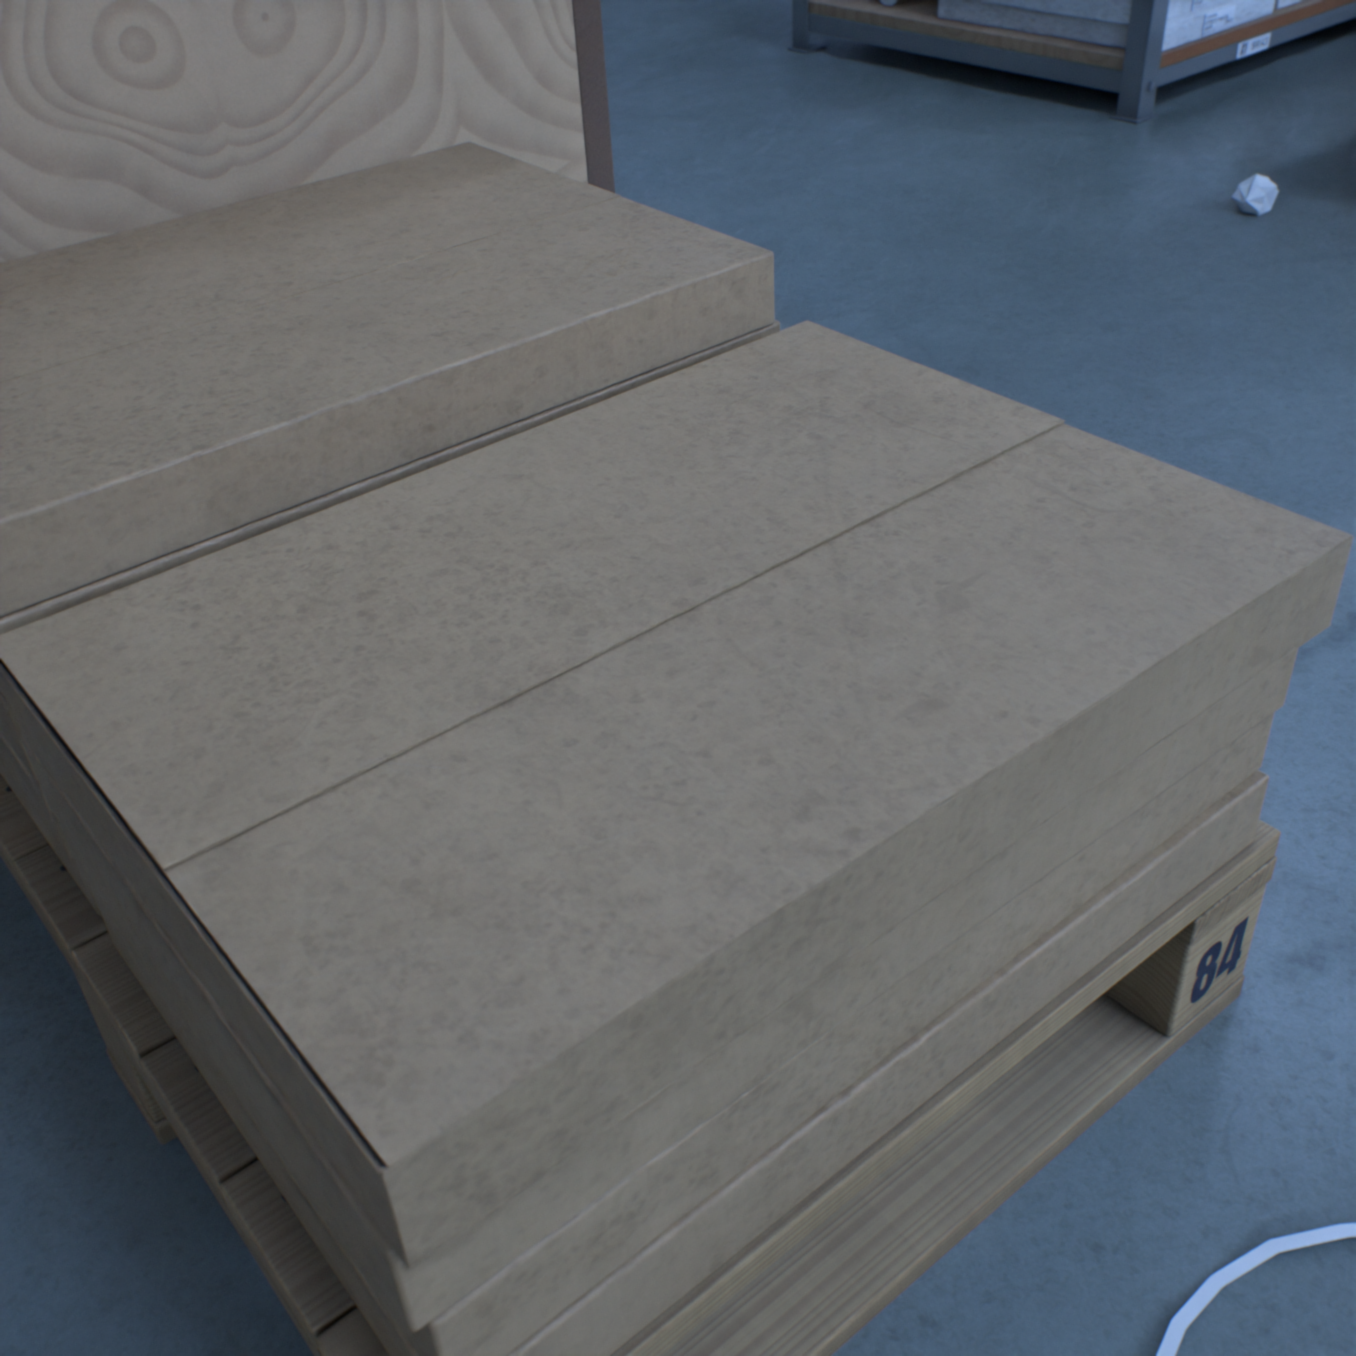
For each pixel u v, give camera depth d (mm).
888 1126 631
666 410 794
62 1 960
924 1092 639
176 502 696
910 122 2349
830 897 502
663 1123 512
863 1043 588
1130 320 1656
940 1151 756
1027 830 576
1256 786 736
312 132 1105
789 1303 693
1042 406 1492
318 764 557
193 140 1051
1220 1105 791
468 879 503
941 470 721
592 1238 516
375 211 973
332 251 913
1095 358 1579
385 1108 427
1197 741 662
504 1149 443
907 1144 640
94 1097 839
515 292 839
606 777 544
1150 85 2245
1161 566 641
